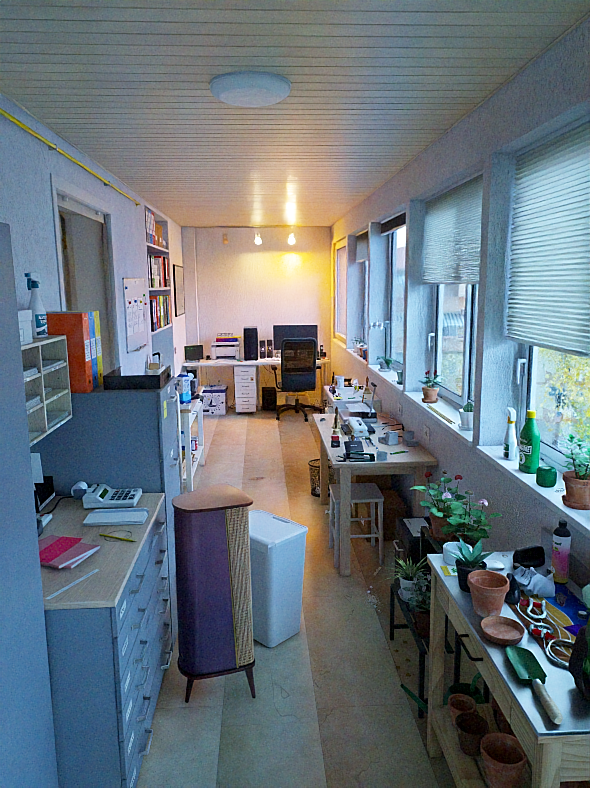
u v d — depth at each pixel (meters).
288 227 8.761
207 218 7.583
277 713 2.581
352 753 2.360
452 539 2.613
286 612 3.062
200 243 8.730
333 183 5.045
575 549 2.073
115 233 4.628
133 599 2.076
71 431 2.716
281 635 3.064
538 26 2.003
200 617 2.525
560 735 1.364
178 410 4.876
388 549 4.146
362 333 7.359
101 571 2.011
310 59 2.262
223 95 2.511
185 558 2.491
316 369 8.415
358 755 2.350
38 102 2.758
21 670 1.621
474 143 2.948
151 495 2.731
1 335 1.535
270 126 3.205
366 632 3.167
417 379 4.437
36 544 1.741
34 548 1.725
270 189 5.323
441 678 2.280
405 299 4.395
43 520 2.398
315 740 2.428
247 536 2.545
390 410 4.985
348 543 3.744
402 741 2.418
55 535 2.307
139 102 2.767
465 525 2.566
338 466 3.598
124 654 1.929
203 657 2.557
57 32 2.008
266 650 3.022
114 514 2.465
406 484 4.485
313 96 2.705
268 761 2.325
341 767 2.293
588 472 2.114
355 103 2.820
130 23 1.939
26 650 1.656
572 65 2.033
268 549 2.876
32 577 1.707
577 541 2.059
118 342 4.619
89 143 3.550
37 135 2.921
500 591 1.783
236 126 3.198
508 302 2.850
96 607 1.825
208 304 8.885
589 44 1.929
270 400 8.719
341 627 3.215
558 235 2.355
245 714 2.578
